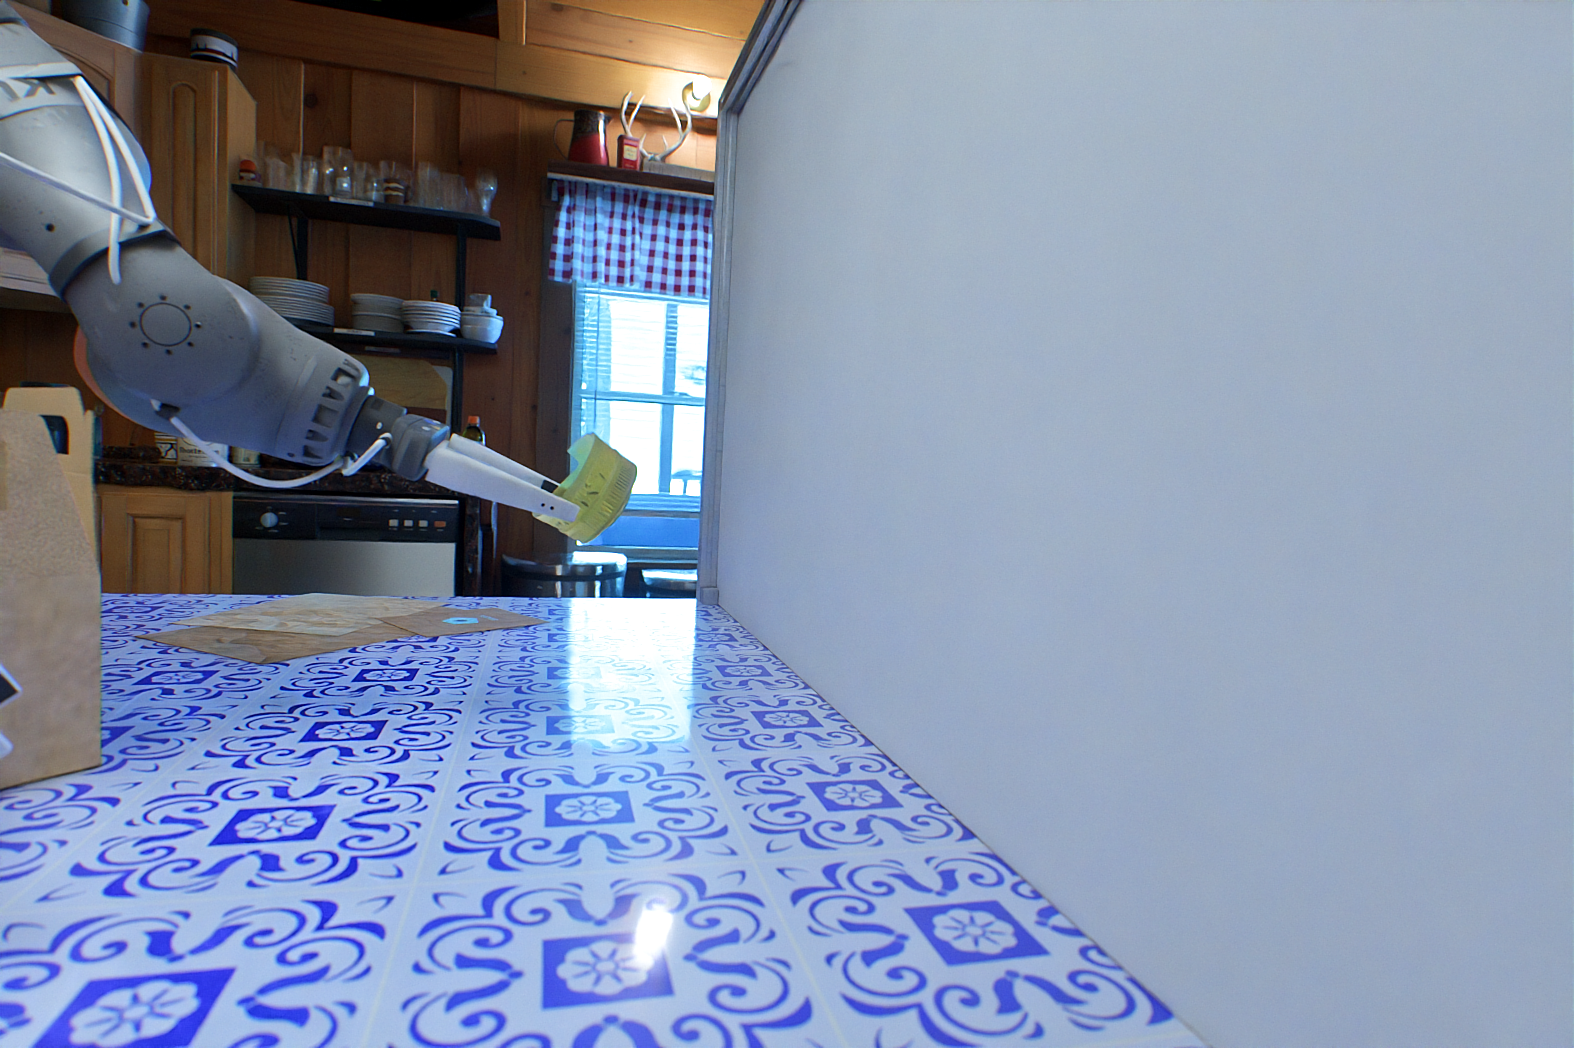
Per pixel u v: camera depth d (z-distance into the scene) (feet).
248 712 2.517
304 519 8.283
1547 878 0.828
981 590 1.923
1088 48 1.596
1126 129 1.481
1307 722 1.093
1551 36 0.848
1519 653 0.858
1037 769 1.684
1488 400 0.894
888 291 2.519
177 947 1.346
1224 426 1.244
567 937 1.430
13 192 2.012
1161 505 1.367
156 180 8.645
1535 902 0.837
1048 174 1.713
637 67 10.775
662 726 2.586
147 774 2.022
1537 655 0.842
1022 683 1.746
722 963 1.378
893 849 1.826
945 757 2.068
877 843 1.851
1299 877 1.097
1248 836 1.178
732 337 4.708
